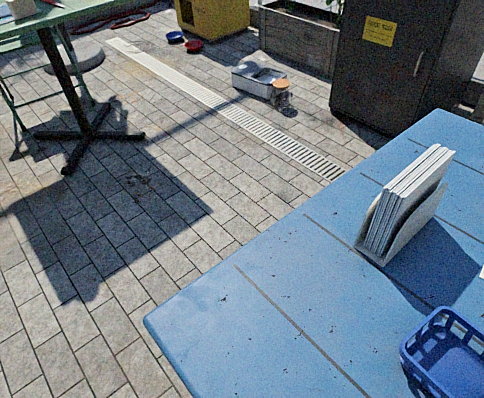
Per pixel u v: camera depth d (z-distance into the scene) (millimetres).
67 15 1301
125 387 1078
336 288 454
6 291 1344
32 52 2950
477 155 611
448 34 1362
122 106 2238
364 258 482
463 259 471
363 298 442
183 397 1047
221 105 2158
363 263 477
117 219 1563
